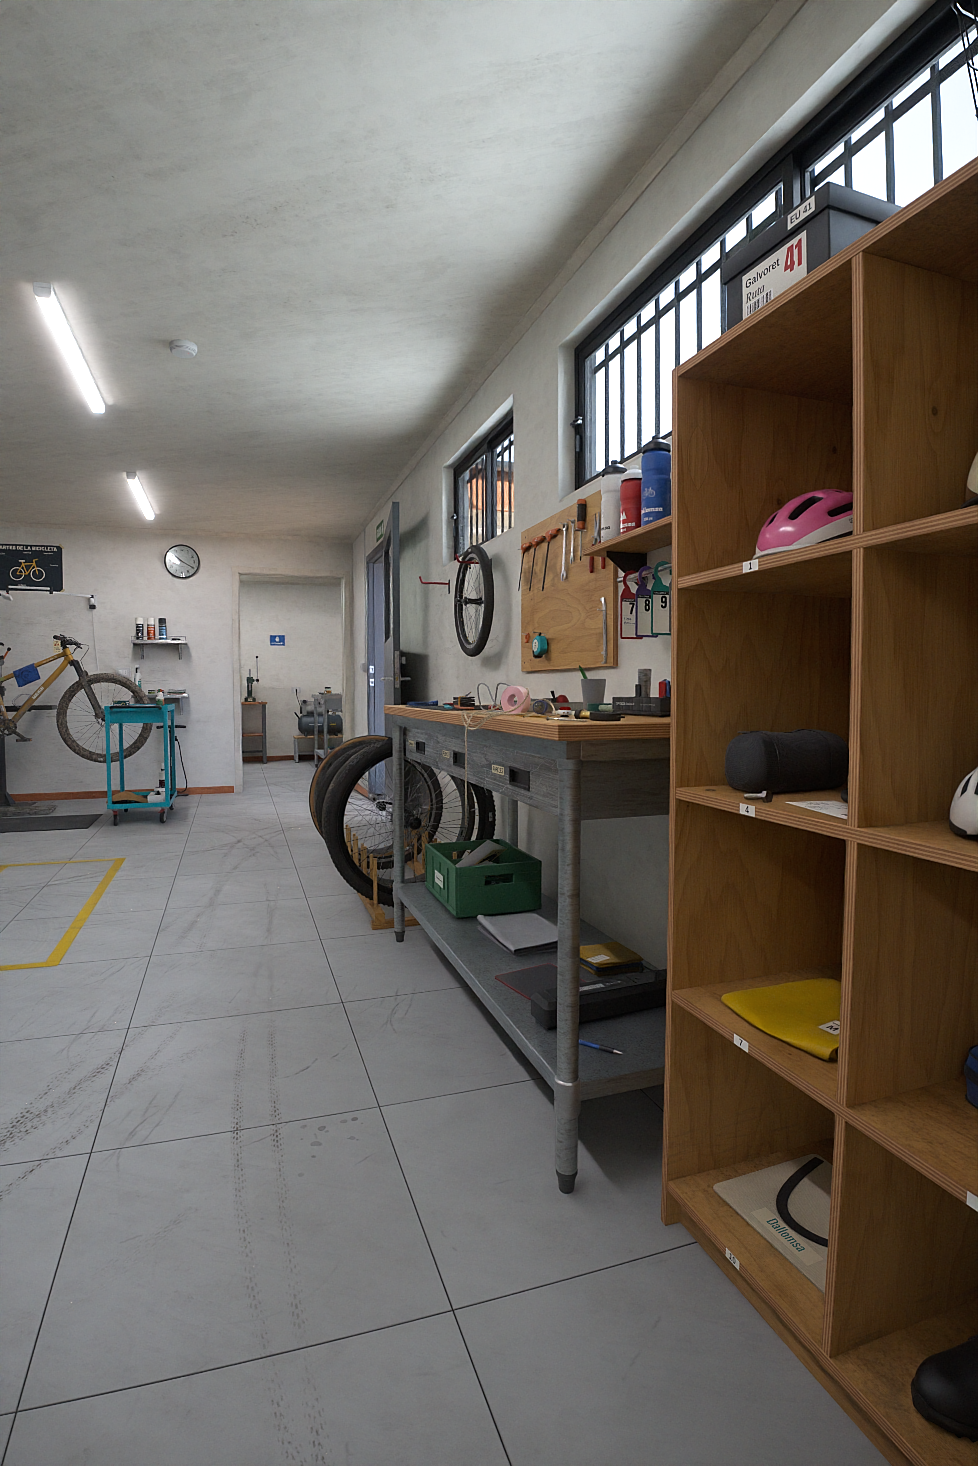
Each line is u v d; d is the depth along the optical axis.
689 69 1.643
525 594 2.906
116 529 6.472
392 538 4.267
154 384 3.429
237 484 5.169
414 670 4.791
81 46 1.550
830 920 1.382
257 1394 0.967
